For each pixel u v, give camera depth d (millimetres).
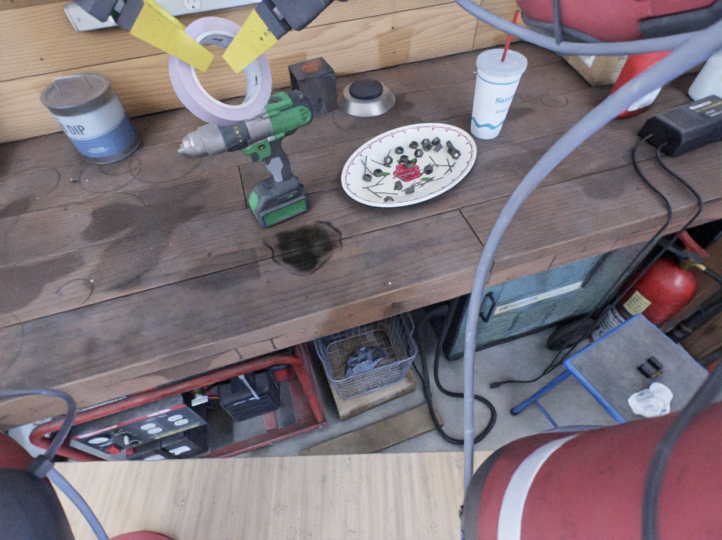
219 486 590
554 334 1496
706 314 1251
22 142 974
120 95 971
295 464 604
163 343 633
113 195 847
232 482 592
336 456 608
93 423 987
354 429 1459
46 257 750
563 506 134
